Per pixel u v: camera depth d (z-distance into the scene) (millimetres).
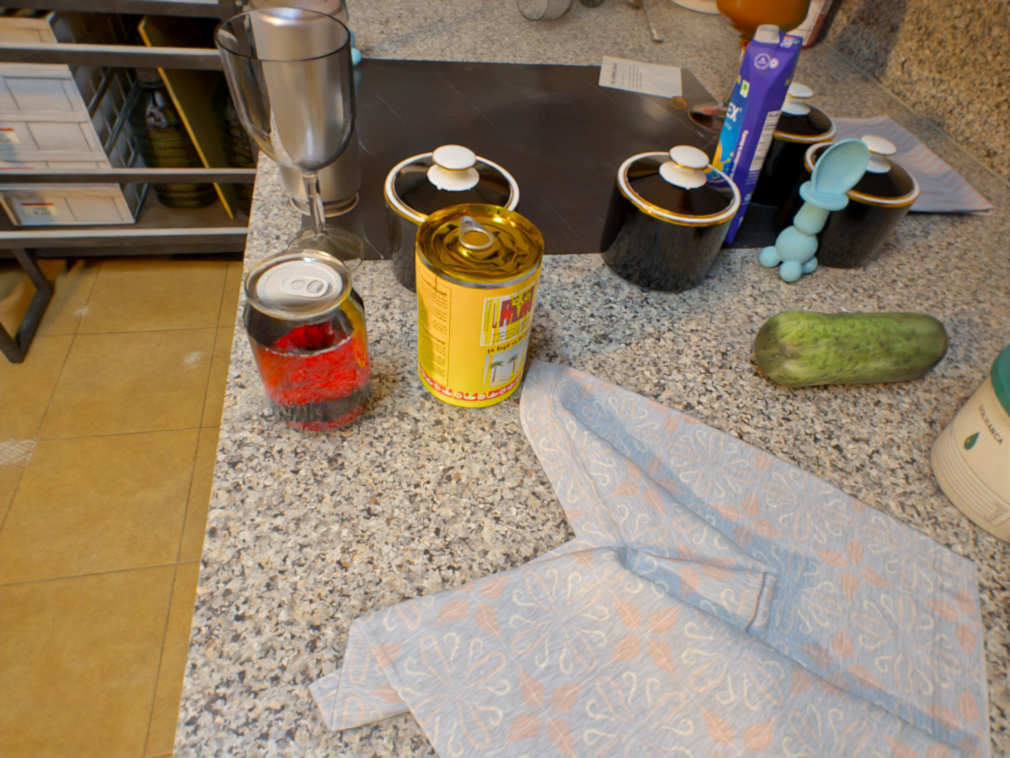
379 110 660
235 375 400
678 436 402
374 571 323
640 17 951
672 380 439
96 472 1290
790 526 365
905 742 280
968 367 482
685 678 287
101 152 1422
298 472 357
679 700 286
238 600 306
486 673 284
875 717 286
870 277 550
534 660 290
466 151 428
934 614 338
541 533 348
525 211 561
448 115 669
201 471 1317
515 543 342
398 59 752
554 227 548
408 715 280
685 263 478
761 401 434
